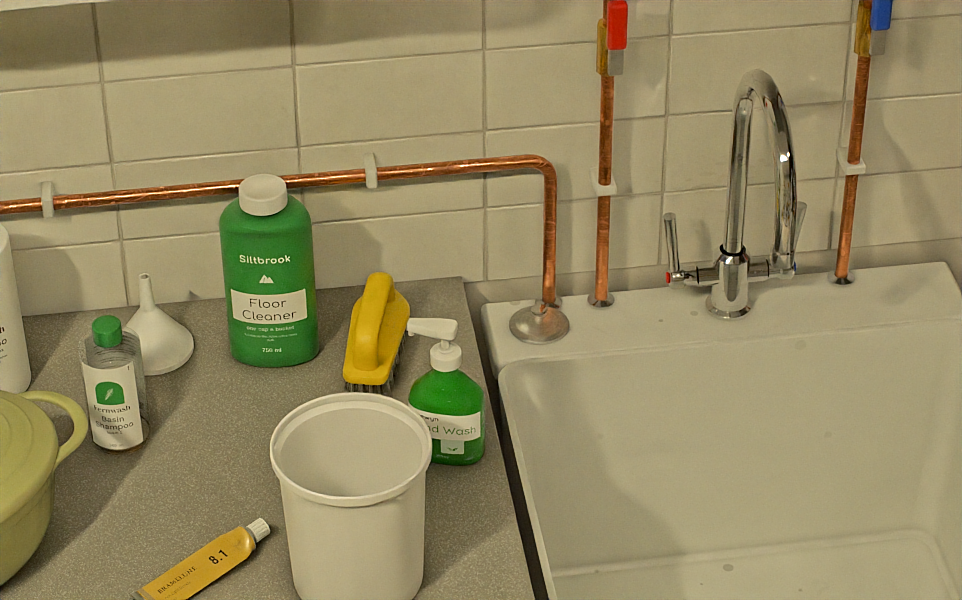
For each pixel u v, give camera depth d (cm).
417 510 211.7
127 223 249.7
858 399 262.6
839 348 258.1
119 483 231.8
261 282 239.2
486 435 237.3
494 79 245.1
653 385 257.3
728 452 264.3
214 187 244.8
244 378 245.0
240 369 246.3
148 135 243.2
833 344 257.6
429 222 255.4
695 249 262.8
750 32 245.9
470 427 230.1
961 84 253.9
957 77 253.3
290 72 241.0
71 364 247.2
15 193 245.3
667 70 247.5
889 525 274.2
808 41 247.6
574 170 253.8
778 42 247.2
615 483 264.5
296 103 243.7
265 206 234.0
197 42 237.2
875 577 269.3
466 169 247.7
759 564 271.4
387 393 242.9
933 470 269.7
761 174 257.7
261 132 245.0
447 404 228.6
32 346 249.7
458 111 247.0
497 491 230.5
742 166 247.6
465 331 251.2
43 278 252.6
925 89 253.7
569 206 256.7
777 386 259.8
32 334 251.4
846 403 262.7
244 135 245.0
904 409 264.4
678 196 257.9
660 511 267.8
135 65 237.8
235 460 234.5
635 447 261.9
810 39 247.5
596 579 269.7
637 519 268.0
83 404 241.8
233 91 241.4
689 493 266.9
